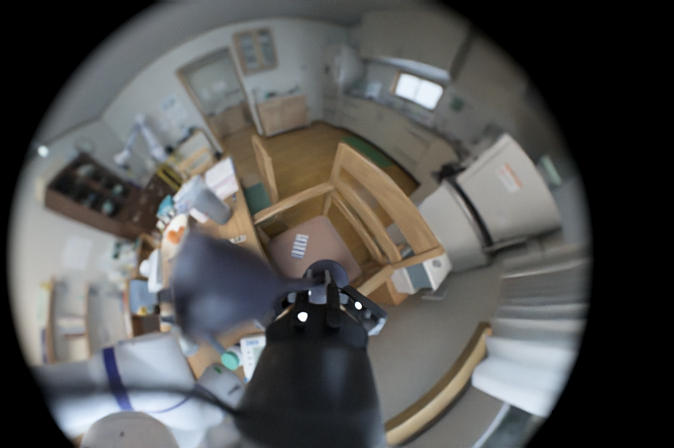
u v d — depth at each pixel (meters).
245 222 0.395
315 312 0.094
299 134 1.723
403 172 1.267
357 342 0.061
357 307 0.101
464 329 0.109
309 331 0.076
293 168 1.385
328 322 0.073
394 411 0.080
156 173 0.878
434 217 0.343
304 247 0.619
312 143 1.564
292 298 0.131
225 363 0.208
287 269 0.606
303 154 1.471
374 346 0.334
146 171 0.838
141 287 0.575
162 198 1.046
